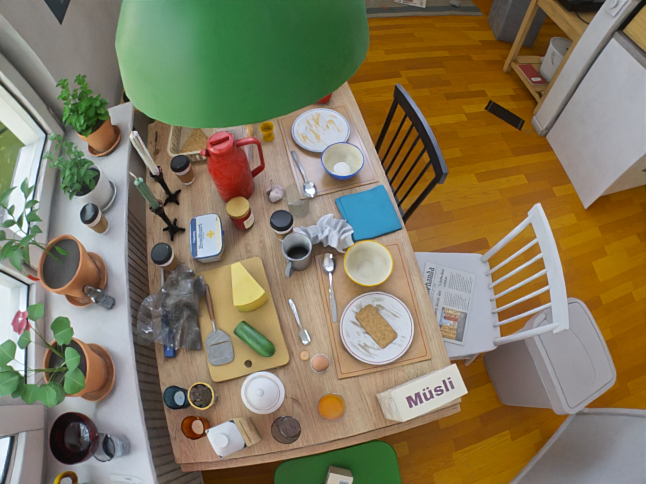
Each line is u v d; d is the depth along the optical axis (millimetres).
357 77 2454
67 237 851
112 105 1527
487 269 1392
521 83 2493
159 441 1073
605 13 1445
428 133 1200
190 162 1244
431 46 2633
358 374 960
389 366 968
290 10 314
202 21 299
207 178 1223
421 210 2014
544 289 1056
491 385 1616
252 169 1236
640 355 1626
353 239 1114
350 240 1087
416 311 1031
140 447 766
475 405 1579
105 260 979
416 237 1947
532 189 2081
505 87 2461
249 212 1108
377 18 2788
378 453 1118
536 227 1107
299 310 1039
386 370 967
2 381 605
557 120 2089
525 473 1393
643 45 1372
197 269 1088
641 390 1547
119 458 749
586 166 1930
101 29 1409
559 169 2152
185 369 963
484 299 1342
